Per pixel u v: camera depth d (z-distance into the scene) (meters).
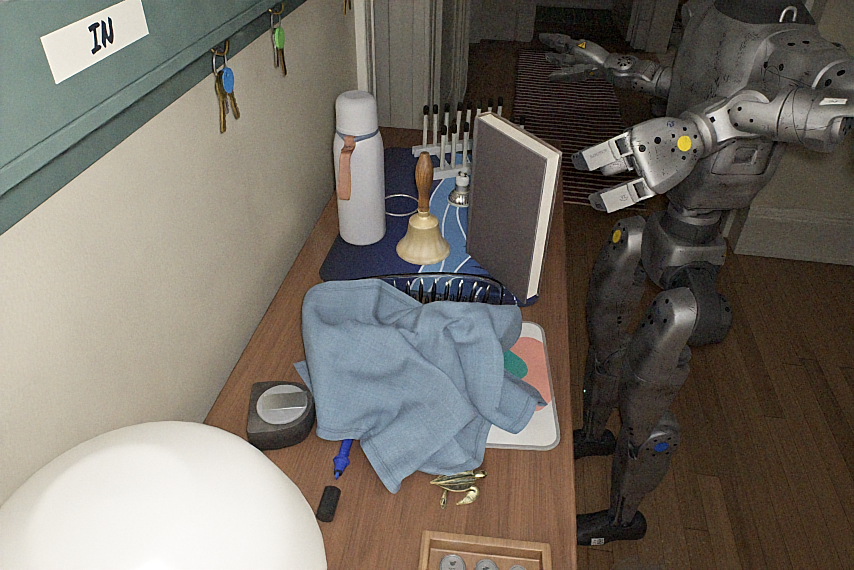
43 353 0.459
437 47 2.353
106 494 0.249
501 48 4.415
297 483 0.613
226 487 0.267
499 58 4.231
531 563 0.545
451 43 2.934
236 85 0.728
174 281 0.637
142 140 0.554
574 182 2.799
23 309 0.434
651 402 1.115
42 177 0.422
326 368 0.658
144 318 0.589
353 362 0.656
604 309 1.281
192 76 0.604
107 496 0.248
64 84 0.343
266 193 0.856
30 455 0.456
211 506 0.256
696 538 1.427
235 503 0.263
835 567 1.372
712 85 0.851
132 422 0.587
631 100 3.642
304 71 0.953
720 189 0.930
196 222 0.669
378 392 0.678
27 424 0.450
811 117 0.633
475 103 3.562
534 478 0.622
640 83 1.212
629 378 1.105
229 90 0.633
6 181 0.311
